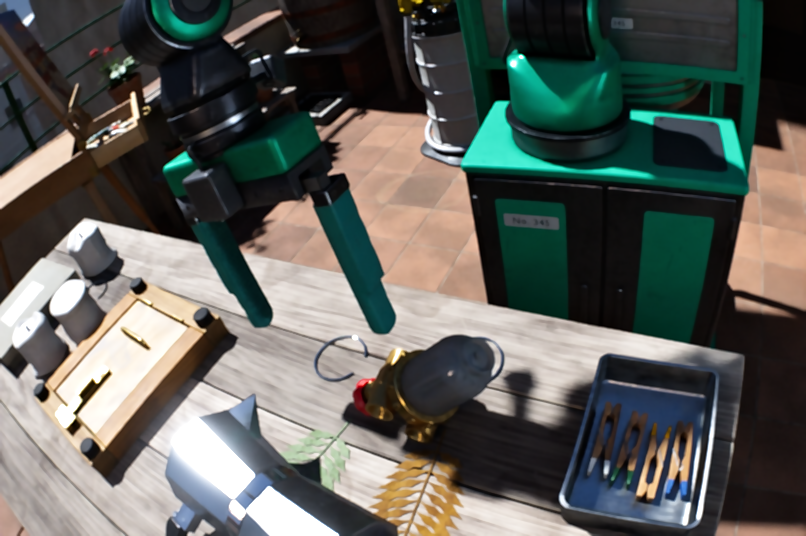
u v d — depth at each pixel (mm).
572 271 806
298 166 348
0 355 649
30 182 1201
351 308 635
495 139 779
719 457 403
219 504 373
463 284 1708
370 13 2774
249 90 346
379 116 2740
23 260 1812
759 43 653
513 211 767
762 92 2323
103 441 506
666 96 850
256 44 2817
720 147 667
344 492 459
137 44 307
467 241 1860
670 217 674
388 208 2095
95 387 569
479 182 755
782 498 960
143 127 1303
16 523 658
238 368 597
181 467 398
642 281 766
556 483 428
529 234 786
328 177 353
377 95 2966
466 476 451
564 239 768
